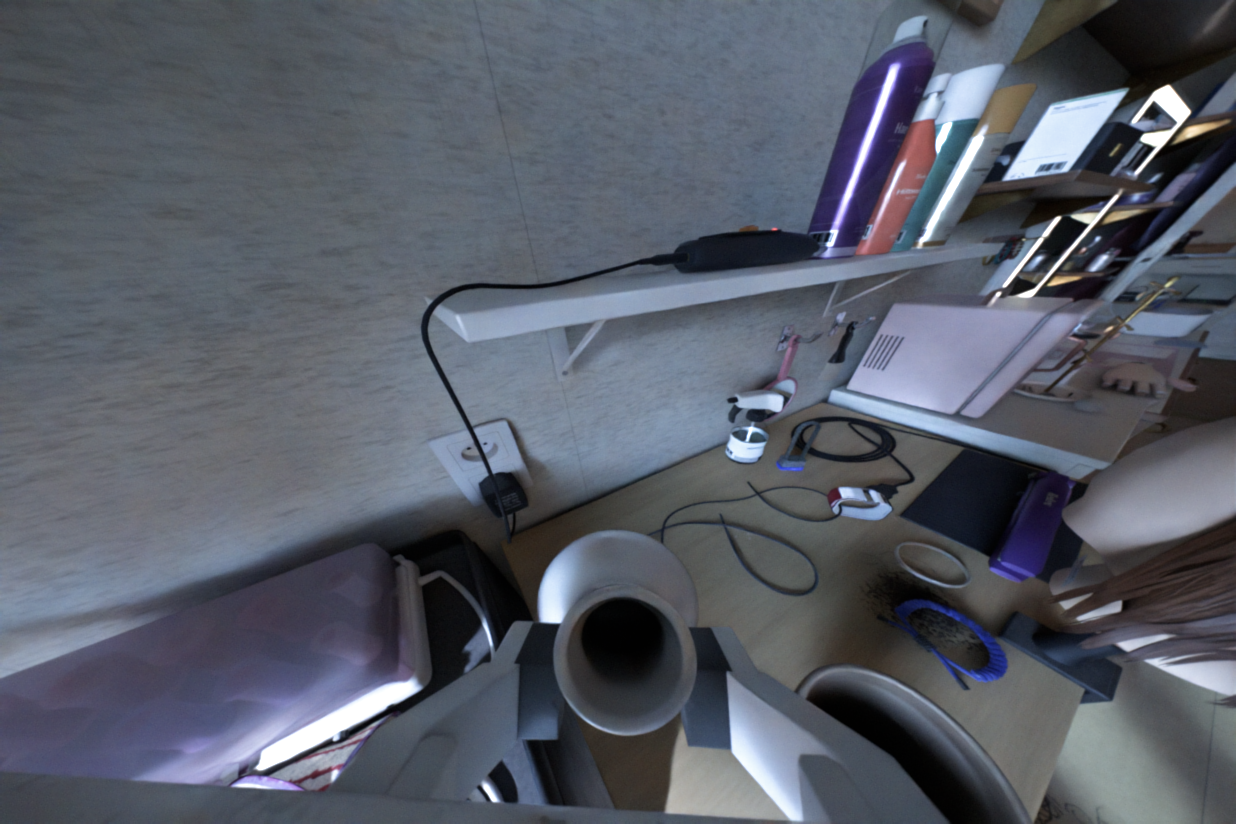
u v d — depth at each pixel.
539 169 0.234
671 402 0.489
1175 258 1.102
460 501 0.389
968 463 0.541
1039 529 0.381
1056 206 0.744
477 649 0.291
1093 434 0.546
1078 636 0.272
